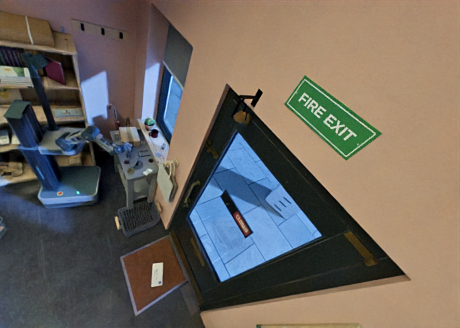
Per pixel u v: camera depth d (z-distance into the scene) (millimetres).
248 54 776
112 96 2170
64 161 2327
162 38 1673
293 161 736
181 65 1546
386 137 475
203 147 1273
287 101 671
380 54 455
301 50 602
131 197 2111
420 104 418
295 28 604
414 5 398
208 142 1205
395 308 530
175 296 1909
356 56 493
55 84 1547
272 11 656
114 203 2288
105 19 1616
